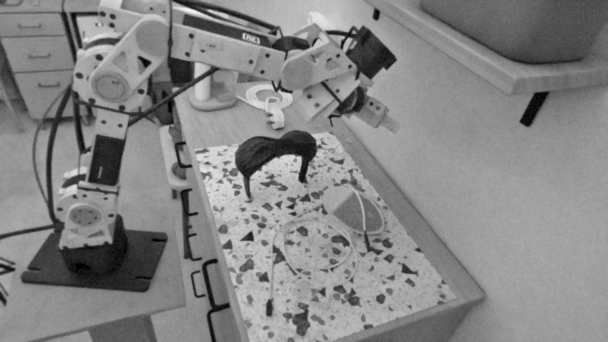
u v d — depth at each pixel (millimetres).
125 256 707
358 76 561
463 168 742
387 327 650
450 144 764
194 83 585
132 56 464
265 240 765
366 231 790
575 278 567
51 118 2559
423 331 753
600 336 546
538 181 599
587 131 520
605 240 520
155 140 2498
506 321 701
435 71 772
